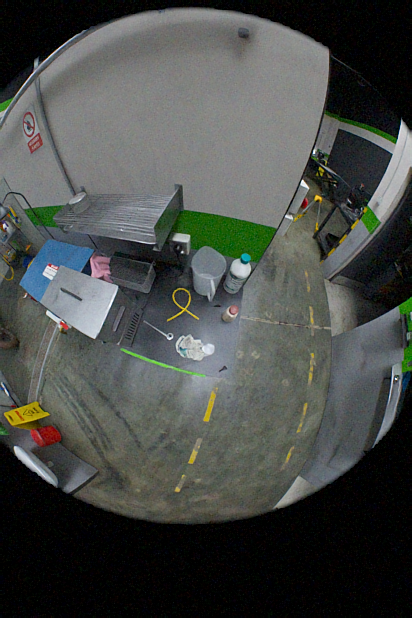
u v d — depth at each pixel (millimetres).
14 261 1785
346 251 1278
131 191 484
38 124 204
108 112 239
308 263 1873
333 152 3853
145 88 186
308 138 200
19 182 473
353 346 828
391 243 684
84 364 1158
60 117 215
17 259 2007
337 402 631
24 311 1394
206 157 336
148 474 454
